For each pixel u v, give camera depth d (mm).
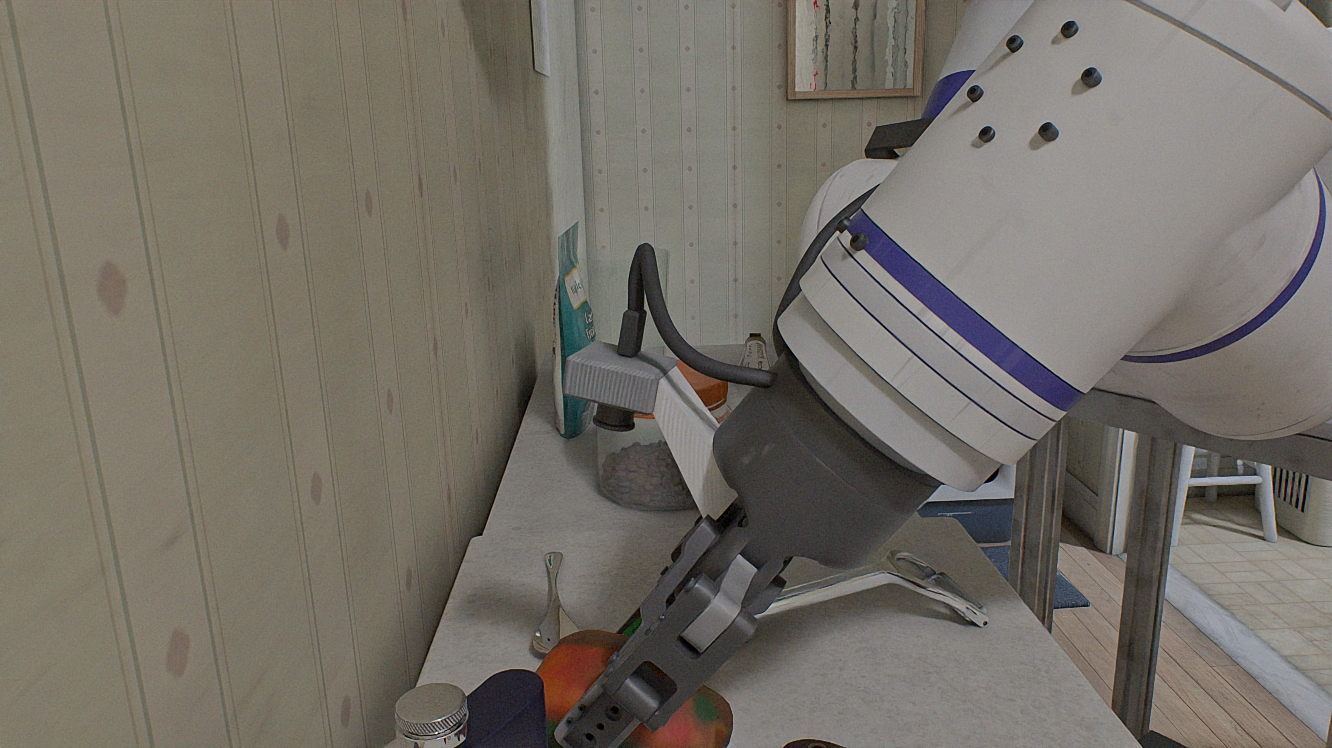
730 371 342
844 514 325
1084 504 2473
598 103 2699
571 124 2300
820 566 618
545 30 1617
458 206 767
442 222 700
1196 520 2544
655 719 325
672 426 357
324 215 433
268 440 358
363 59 506
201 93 313
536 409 1038
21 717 212
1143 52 266
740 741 448
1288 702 1764
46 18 230
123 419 258
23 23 222
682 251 2816
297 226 397
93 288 246
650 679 338
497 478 921
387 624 513
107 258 253
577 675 384
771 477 329
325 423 424
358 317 480
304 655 388
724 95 2706
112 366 254
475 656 526
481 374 849
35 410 221
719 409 769
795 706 473
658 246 2809
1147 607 1309
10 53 216
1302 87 261
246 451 338
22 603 214
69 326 235
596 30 2649
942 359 293
